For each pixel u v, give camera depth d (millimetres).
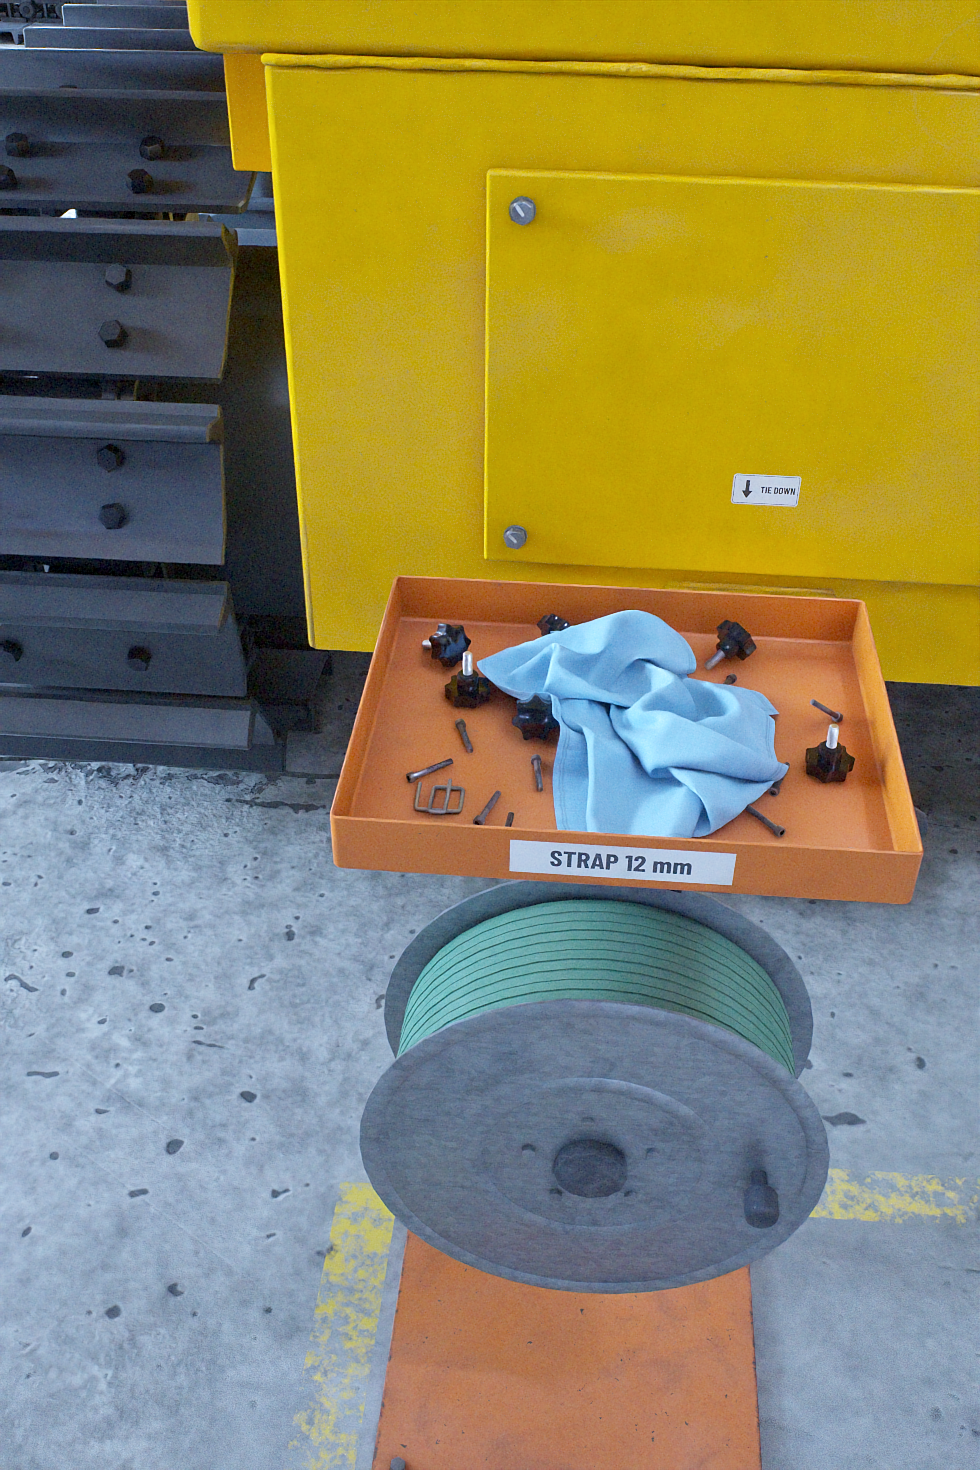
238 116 1808
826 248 1533
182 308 1884
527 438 1696
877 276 1546
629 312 1594
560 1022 1251
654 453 1694
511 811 1094
